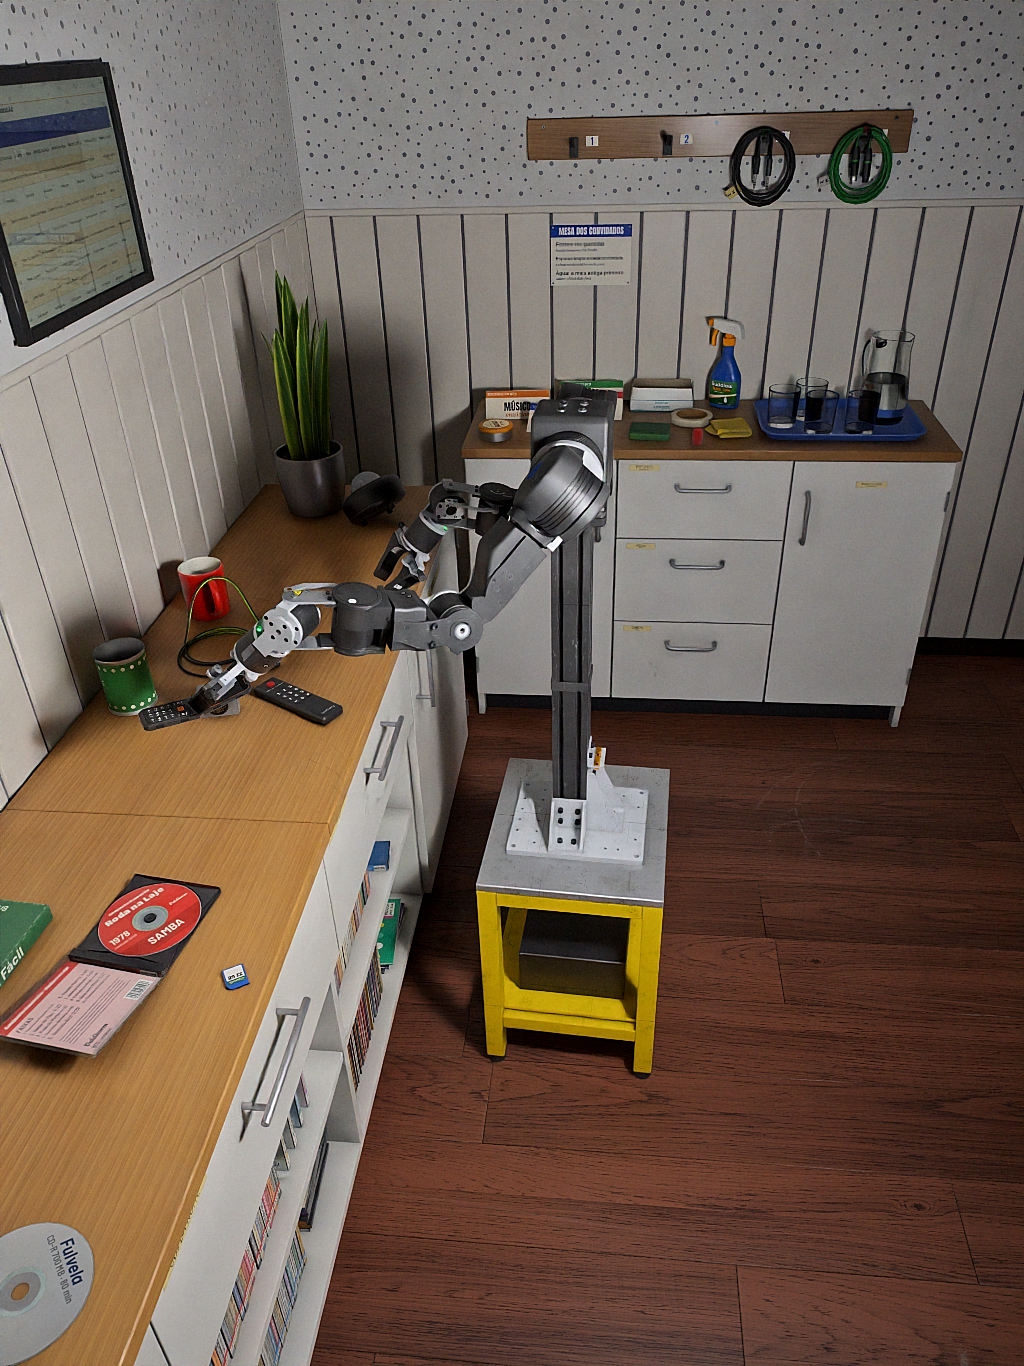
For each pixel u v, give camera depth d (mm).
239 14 2199
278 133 2466
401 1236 1704
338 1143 1742
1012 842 2471
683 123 2458
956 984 2113
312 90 2516
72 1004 1103
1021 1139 1818
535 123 2489
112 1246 896
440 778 2327
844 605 2672
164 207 1871
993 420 2789
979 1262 1641
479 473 2571
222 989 1135
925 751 2786
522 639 2825
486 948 1811
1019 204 2499
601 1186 1766
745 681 2830
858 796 2633
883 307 2658
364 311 2794
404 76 2480
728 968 2166
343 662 1720
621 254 2647
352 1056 1786
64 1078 1043
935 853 2446
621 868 1751
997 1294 1599
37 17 1454
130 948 1182
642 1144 1831
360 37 2445
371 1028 1937
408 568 1748
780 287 2657
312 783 1443
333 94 2516
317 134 2569
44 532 1507
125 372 1738
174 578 1955
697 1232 1695
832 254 2601
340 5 2413
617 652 2819
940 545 3001
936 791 2642
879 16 2323
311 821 1374
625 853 1768
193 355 2017
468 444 2552
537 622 2791
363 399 2930
